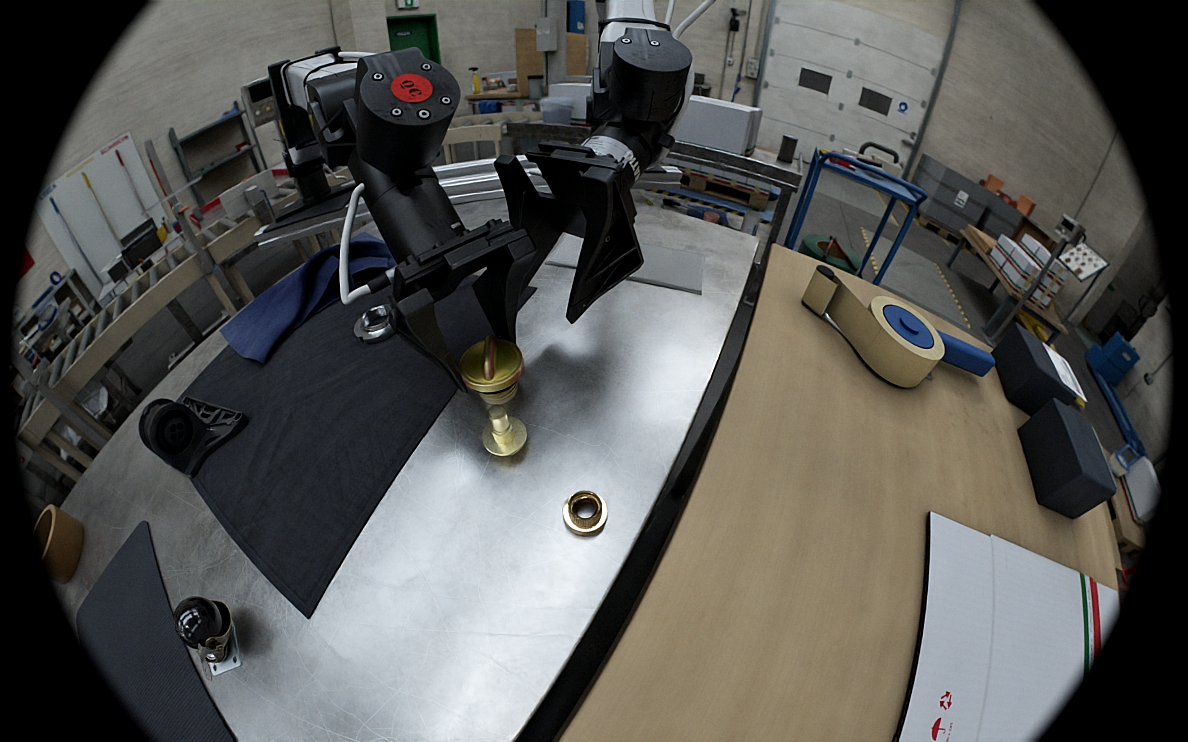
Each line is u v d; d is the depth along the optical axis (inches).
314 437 10.15
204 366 12.20
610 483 9.79
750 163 50.77
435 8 121.89
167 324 66.95
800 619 6.96
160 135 52.12
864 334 12.88
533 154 9.34
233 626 5.48
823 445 10.56
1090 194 64.99
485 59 172.01
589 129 59.93
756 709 5.51
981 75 80.41
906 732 3.93
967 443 10.23
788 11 119.97
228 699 3.96
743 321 66.78
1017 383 11.17
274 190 44.30
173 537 6.60
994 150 102.66
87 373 20.84
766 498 9.40
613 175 7.80
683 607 7.46
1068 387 8.68
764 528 8.78
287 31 72.30
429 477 9.64
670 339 13.79
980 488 8.77
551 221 11.97
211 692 3.86
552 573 8.04
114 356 29.15
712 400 53.58
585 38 100.62
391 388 11.75
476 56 165.14
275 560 7.16
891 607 6.70
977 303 84.44
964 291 88.97
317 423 10.54
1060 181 79.20
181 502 7.54
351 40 91.61
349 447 10.03
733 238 20.21
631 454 10.43
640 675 6.34
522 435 10.09
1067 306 93.82
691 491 9.81
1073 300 88.67
